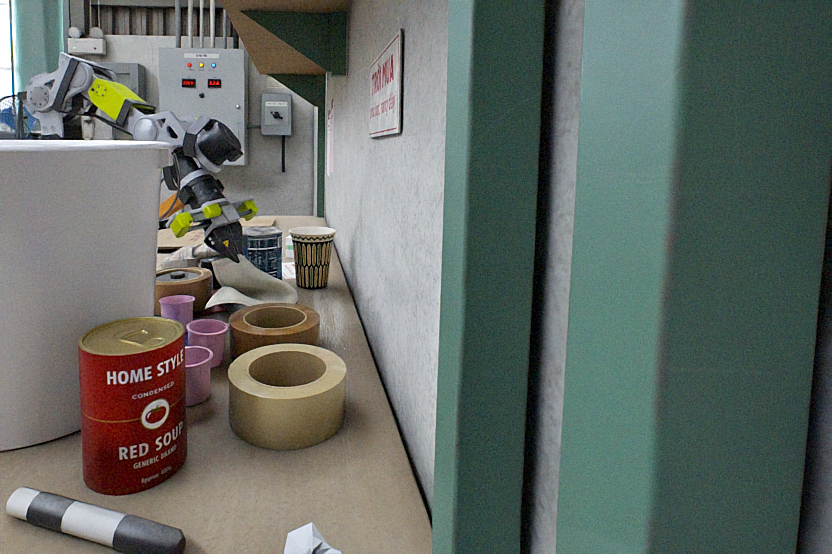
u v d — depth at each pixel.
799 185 0.080
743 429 0.083
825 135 0.079
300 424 0.400
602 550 0.096
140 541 0.287
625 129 0.090
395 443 0.411
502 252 0.182
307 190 3.560
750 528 0.085
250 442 0.406
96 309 0.415
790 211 0.080
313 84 1.780
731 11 0.077
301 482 0.360
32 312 0.380
